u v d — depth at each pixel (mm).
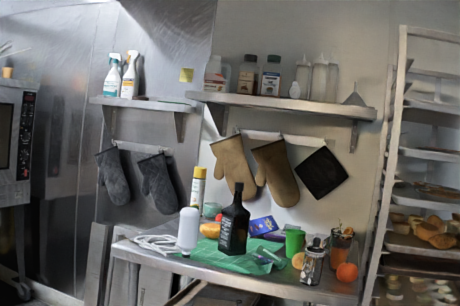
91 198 2387
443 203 1119
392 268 1176
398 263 1259
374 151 1884
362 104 1672
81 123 2391
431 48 1769
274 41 2014
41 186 2516
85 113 2380
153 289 2182
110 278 2185
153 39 2221
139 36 2248
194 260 1381
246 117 2074
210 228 1651
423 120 1535
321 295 1202
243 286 1279
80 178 2407
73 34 2399
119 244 1440
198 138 2157
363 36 1875
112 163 2238
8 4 2612
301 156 1995
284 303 2045
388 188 1169
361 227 1914
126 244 1453
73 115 2409
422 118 1456
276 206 2043
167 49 2196
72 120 2413
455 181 1759
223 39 2096
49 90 2470
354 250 1720
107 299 2173
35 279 2586
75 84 2399
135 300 1484
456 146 1752
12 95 2178
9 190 2260
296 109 1802
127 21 2271
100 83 2339
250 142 2072
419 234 1340
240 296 1845
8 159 2220
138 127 2266
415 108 1166
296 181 1948
